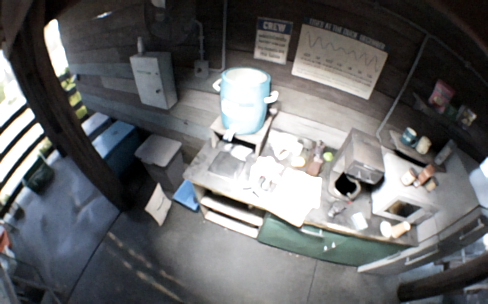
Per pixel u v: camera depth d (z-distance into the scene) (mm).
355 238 945
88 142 1047
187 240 1574
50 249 1051
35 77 468
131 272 1234
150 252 1421
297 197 1017
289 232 1170
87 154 1047
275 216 1054
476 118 515
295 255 1549
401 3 443
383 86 795
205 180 1055
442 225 619
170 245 1510
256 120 1002
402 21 506
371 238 848
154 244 1486
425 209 731
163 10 657
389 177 886
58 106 702
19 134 1178
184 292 1213
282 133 1309
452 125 542
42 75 479
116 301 982
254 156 1219
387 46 636
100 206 1639
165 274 1300
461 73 455
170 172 1608
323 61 853
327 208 977
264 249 1585
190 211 1798
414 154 787
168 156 1511
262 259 1512
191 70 1200
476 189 436
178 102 1479
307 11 695
